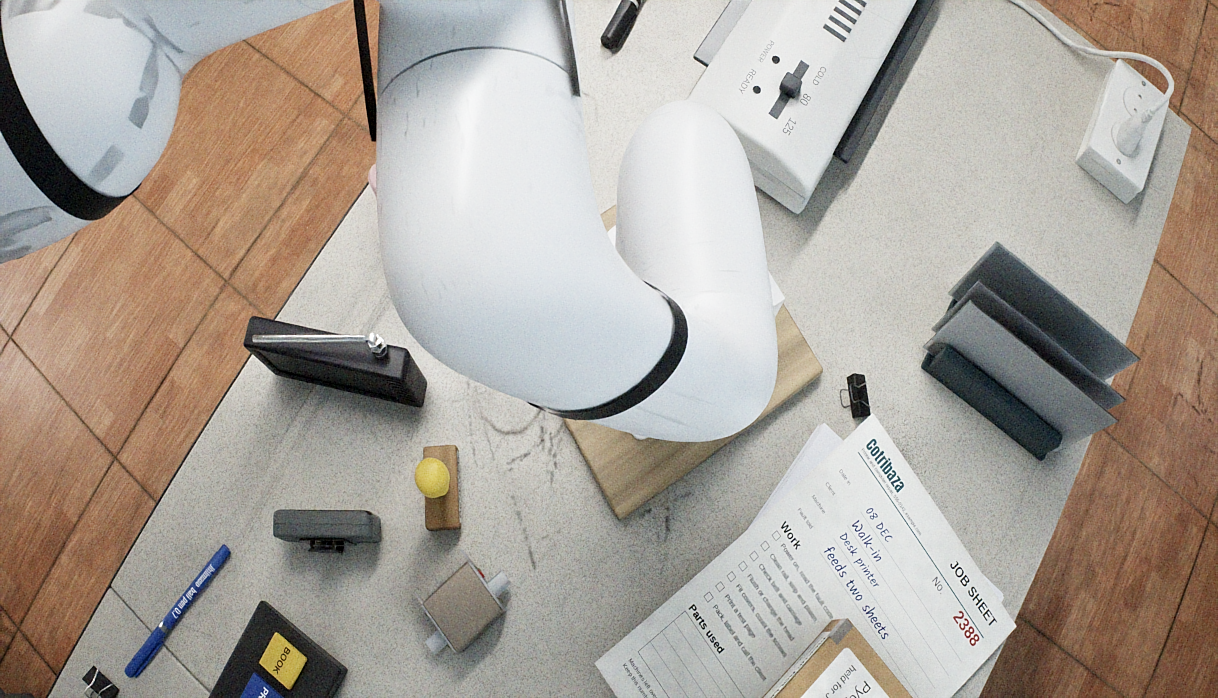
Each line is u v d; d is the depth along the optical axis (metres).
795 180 0.744
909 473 0.727
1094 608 1.577
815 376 0.744
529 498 0.729
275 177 1.784
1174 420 1.678
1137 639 1.560
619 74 0.832
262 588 0.704
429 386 0.752
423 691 0.687
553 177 0.299
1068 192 0.812
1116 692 1.533
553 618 0.705
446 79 0.297
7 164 0.249
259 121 1.819
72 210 0.269
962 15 0.862
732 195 0.479
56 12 0.244
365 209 0.793
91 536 1.582
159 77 0.275
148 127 0.273
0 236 0.279
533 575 0.713
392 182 0.300
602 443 0.726
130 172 0.277
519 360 0.313
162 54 0.276
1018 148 0.822
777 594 0.702
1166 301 1.749
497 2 0.303
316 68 1.853
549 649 0.698
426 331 0.303
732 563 0.709
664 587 0.712
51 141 0.249
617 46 0.833
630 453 0.724
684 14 0.851
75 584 1.556
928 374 0.761
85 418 1.644
